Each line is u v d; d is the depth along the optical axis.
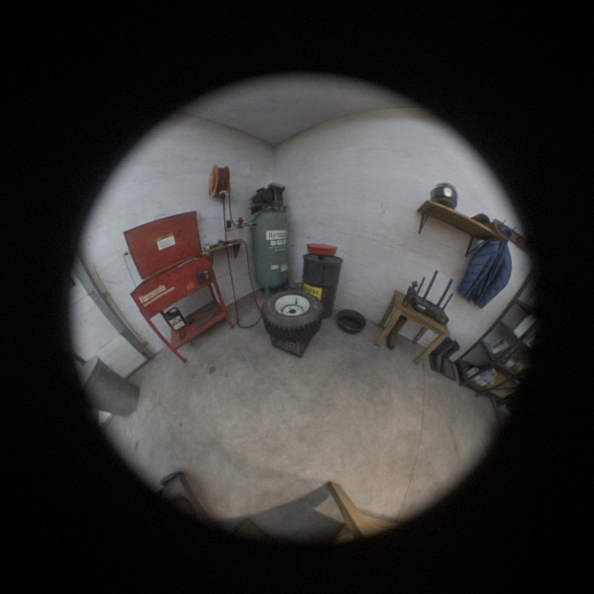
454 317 0.658
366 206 0.848
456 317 0.637
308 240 1.507
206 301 1.336
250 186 1.022
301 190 1.110
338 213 1.072
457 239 0.384
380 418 0.559
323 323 1.454
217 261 1.266
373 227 0.939
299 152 0.726
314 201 1.129
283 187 1.071
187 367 0.779
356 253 1.220
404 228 0.733
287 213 1.435
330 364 1.014
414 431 0.370
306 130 0.451
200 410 0.515
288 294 1.057
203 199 0.690
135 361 0.444
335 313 1.618
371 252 1.103
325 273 1.139
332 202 1.025
